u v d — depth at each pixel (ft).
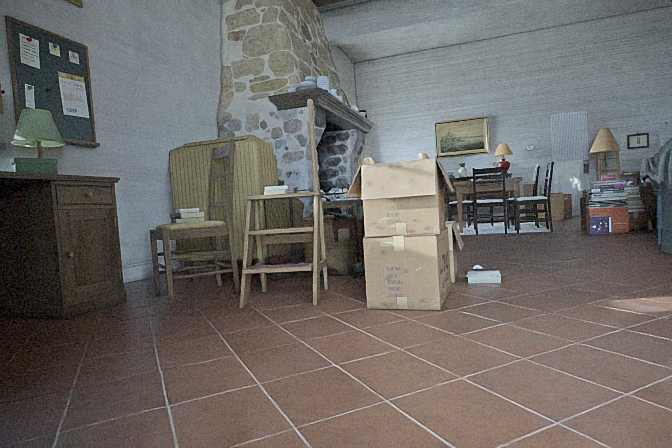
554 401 3.390
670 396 3.347
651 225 18.367
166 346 5.521
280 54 15.468
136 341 5.840
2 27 8.814
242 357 4.909
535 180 21.595
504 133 30.466
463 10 22.148
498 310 6.224
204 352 5.180
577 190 28.780
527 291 7.320
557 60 29.079
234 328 6.176
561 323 5.404
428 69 31.856
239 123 15.531
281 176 15.137
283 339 5.491
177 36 13.963
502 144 29.428
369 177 6.579
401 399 3.600
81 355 5.388
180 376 4.448
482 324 5.581
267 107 15.198
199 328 6.307
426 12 22.749
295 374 4.302
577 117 28.671
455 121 31.299
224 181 10.162
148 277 12.231
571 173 28.764
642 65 27.540
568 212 26.857
